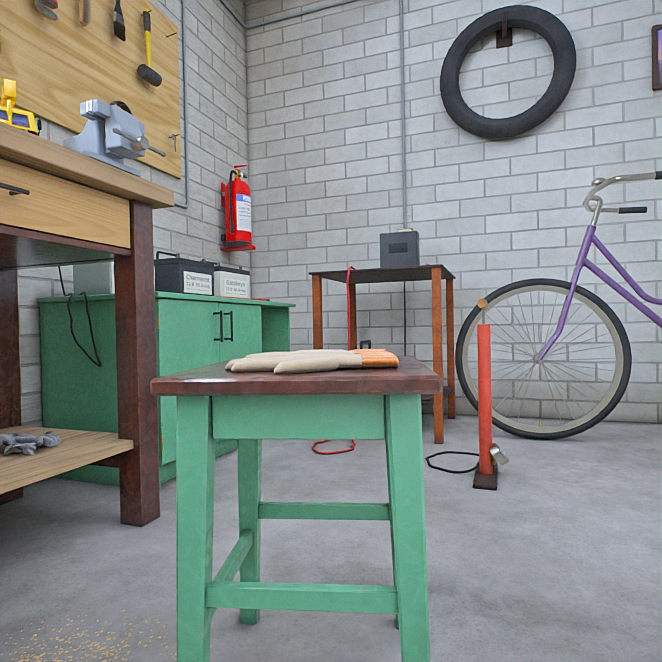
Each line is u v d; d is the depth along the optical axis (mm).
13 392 1412
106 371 1525
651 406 2282
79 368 1564
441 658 709
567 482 1471
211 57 2634
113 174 1077
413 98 2642
